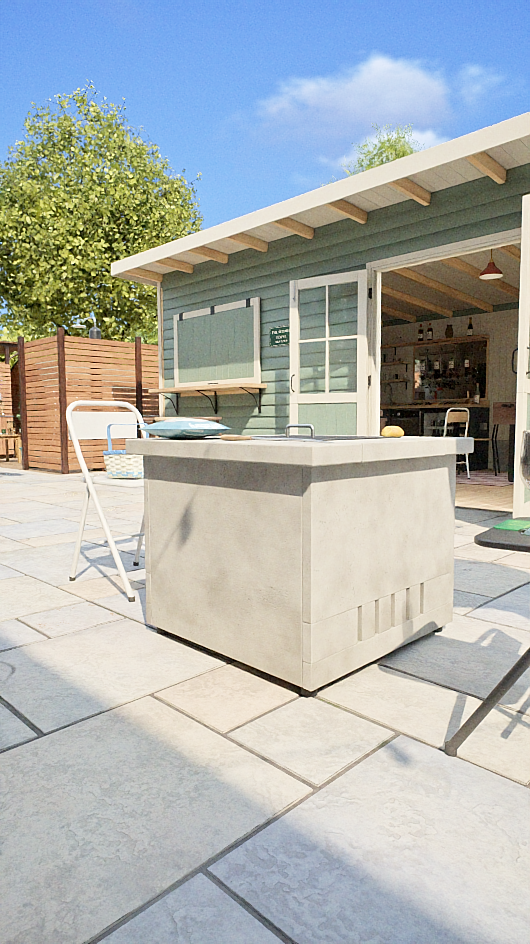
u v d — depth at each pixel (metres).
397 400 9.543
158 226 20.250
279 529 1.501
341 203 4.915
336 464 1.419
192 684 1.573
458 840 0.984
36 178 19.675
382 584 1.656
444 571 1.907
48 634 1.948
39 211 19.307
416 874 0.911
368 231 5.151
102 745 1.277
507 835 0.996
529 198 3.420
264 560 1.546
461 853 0.955
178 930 0.812
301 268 5.716
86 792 1.115
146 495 1.916
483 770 1.181
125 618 2.117
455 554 3.090
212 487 1.678
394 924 0.821
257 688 1.549
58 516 4.383
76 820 1.037
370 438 1.796
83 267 19.489
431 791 1.115
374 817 1.042
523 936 0.801
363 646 1.607
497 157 4.135
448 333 8.692
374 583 1.628
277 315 5.974
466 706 1.446
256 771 1.180
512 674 1.147
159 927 0.817
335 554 1.497
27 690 1.542
